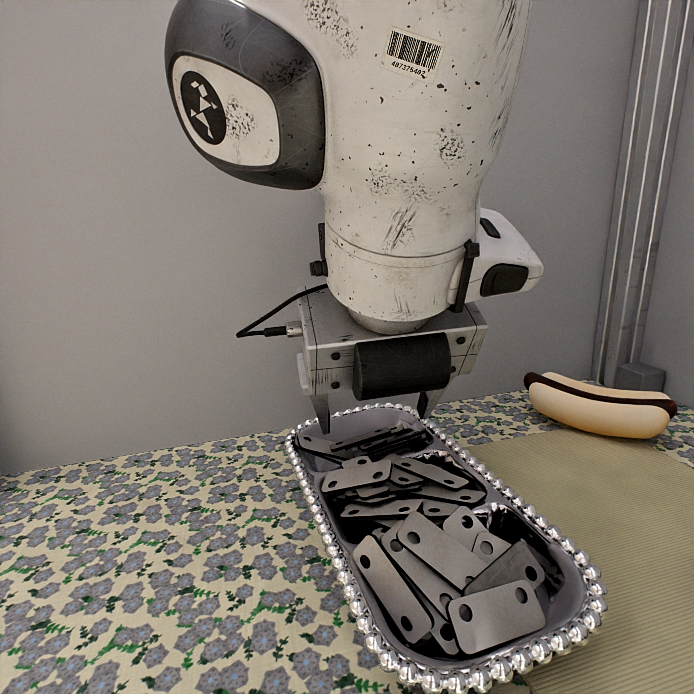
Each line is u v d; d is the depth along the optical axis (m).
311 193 0.454
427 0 0.146
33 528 0.372
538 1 0.459
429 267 0.225
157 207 0.421
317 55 0.177
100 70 0.380
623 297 0.552
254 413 0.507
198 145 0.229
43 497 0.414
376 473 0.341
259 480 0.424
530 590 0.253
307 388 0.323
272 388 0.504
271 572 0.314
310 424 0.456
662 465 0.410
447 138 0.176
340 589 0.297
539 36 0.469
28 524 0.378
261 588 0.301
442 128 0.173
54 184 0.395
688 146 0.492
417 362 0.277
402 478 0.339
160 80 0.393
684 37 0.470
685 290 0.514
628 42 0.497
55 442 0.458
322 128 0.193
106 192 0.407
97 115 0.388
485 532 0.280
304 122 0.190
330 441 0.435
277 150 0.200
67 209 0.403
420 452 0.388
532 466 0.419
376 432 0.420
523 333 0.572
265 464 0.451
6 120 0.373
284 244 0.462
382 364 0.274
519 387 0.595
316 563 0.320
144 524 0.371
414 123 0.172
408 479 0.336
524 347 0.579
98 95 0.384
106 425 0.467
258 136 0.200
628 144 0.520
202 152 0.229
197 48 0.188
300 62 0.177
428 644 0.249
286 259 0.466
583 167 0.527
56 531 0.367
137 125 0.398
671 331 0.537
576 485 0.388
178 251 0.437
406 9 0.149
